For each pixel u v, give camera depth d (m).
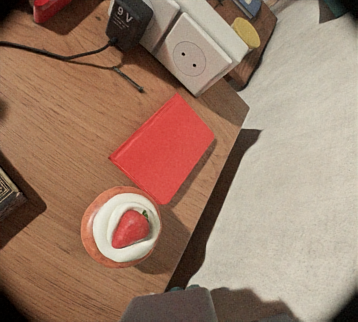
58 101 0.213
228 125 0.346
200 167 0.293
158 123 0.257
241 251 0.259
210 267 0.282
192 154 0.274
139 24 0.215
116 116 0.245
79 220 0.198
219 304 0.226
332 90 0.319
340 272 0.151
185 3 0.212
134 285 0.209
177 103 0.281
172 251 0.242
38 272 0.167
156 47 0.279
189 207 0.268
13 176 0.175
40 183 0.187
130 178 0.233
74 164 0.208
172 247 0.243
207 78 0.269
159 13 0.226
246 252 0.252
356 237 0.159
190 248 0.349
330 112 0.292
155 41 0.261
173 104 0.277
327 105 0.307
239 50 0.242
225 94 0.361
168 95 0.293
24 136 0.188
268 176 0.317
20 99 0.192
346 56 0.340
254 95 0.598
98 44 0.253
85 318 0.176
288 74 0.503
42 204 0.184
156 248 0.232
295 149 0.307
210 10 0.233
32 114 0.196
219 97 0.351
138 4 0.212
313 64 0.429
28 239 0.170
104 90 0.244
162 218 0.245
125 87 0.260
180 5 0.215
